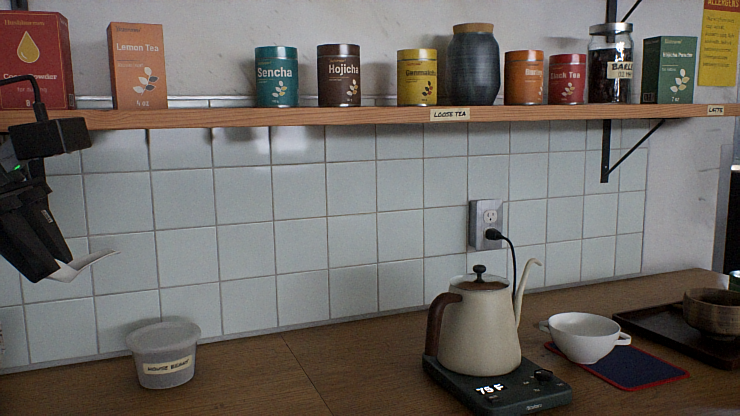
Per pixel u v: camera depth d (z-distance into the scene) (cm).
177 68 104.3
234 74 108.1
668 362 100.3
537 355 104.7
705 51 151.5
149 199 105.1
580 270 145.8
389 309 126.7
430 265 129.0
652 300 134.1
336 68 96.1
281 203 114.4
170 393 92.4
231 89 108.3
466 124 127.4
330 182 117.6
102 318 104.9
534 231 138.5
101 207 102.3
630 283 147.6
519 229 136.7
